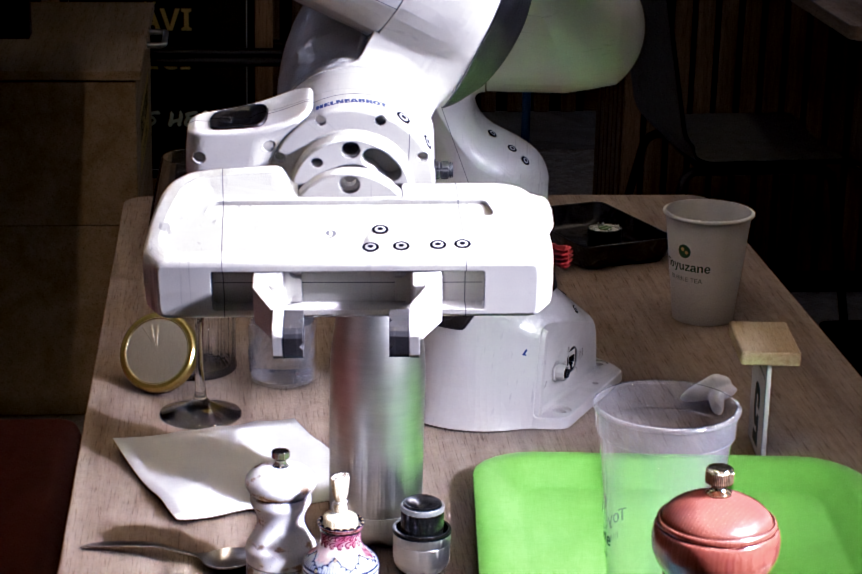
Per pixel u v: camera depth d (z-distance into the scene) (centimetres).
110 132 373.9
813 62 455.3
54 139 373.4
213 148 110.6
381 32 113.6
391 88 112.5
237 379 190.2
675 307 208.9
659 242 227.3
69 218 377.9
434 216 106.4
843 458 174.8
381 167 111.6
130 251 228.4
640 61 402.5
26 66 373.0
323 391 187.6
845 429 181.3
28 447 251.6
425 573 150.5
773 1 450.5
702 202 211.2
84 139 373.9
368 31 114.2
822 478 166.5
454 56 114.2
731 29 451.5
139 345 186.7
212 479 164.9
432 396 179.8
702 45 452.0
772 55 454.0
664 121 397.1
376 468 153.2
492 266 103.0
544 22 168.5
